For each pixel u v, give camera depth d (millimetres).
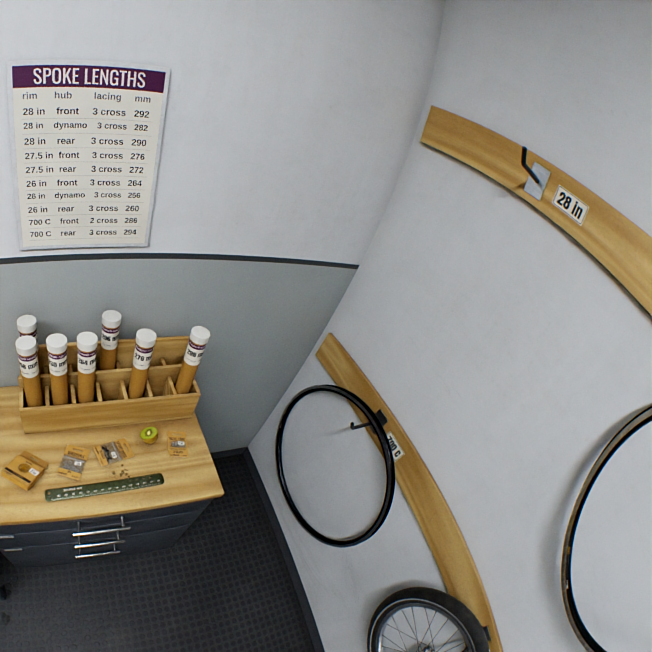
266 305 1035
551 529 290
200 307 1004
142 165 665
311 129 627
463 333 604
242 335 1123
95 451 962
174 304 981
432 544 647
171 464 951
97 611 1259
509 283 448
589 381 242
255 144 655
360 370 989
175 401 989
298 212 797
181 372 963
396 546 797
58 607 1261
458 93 414
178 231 808
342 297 1056
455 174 529
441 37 364
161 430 1033
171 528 1125
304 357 1278
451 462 639
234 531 1533
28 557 1167
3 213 708
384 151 660
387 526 849
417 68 463
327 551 1130
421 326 742
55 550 1125
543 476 348
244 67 524
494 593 401
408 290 774
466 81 371
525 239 377
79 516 834
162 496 880
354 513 1009
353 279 992
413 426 782
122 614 1254
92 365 862
